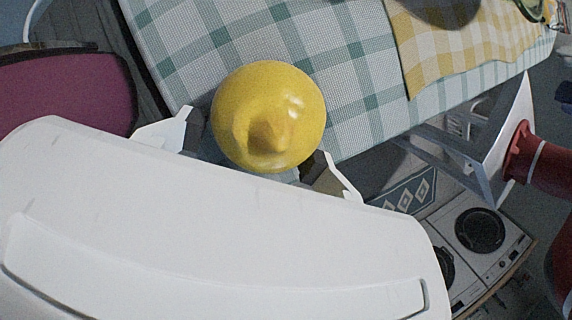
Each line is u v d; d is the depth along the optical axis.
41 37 0.080
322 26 0.122
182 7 0.102
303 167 0.123
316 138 0.091
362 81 0.145
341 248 0.061
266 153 0.083
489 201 0.457
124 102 0.117
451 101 0.162
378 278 0.057
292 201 0.066
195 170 0.057
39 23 0.070
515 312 0.752
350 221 0.072
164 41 0.111
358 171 1.271
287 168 0.097
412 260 0.071
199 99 0.135
